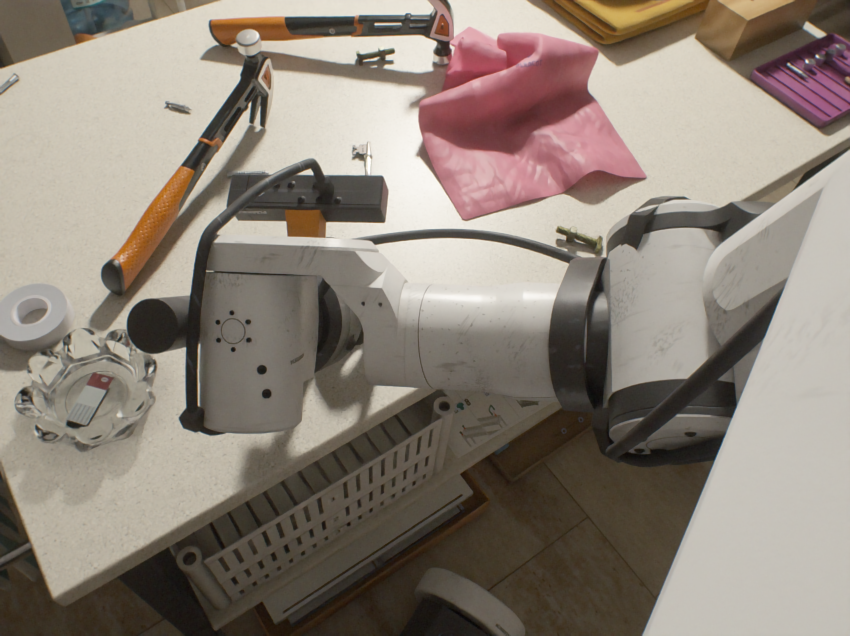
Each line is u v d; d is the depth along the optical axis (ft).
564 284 1.330
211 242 1.359
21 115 2.921
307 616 4.170
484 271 2.579
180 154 2.837
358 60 3.212
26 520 1.964
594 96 3.208
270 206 1.771
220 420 1.375
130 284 2.412
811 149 3.091
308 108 3.043
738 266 1.075
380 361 1.337
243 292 1.347
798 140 3.121
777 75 3.380
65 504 1.997
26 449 2.084
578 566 4.455
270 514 3.074
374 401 2.247
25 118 2.912
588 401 1.301
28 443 2.095
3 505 2.372
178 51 3.226
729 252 1.103
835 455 0.250
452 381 1.351
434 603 3.654
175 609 2.739
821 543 0.227
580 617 4.277
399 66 3.250
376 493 3.282
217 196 2.716
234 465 2.097
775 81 3.351
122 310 2.389
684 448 1.165
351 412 2.220
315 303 1.528
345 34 3.164
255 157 2.851
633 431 0.985
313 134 2.950
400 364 1.335
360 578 4.275
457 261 2.598
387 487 3.314
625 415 1.163
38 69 3.100
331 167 2.843
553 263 2.620
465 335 1.308
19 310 2.316
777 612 0.220
